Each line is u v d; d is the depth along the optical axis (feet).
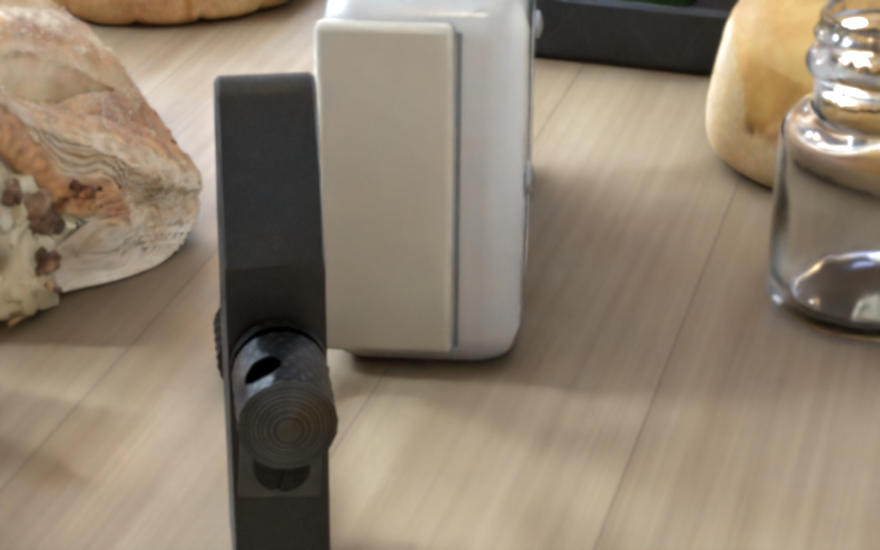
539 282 1.270
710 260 1.299
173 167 1.291
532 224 1.347
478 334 1.150
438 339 1.150
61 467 1.072
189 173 1.311
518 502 1.043
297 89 0.864
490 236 1.126
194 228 1.340
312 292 0.875
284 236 0.866
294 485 0.902
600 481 1.061
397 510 1.035
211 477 1.063
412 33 1.075
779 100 1.367
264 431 0.831
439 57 1.079
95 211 1.242
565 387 1.150
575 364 1.175
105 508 1.036
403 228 1.122
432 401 1.136
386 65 1.083
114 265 1.269
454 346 1.154
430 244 1.125
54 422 1.114
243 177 0.861
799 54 1.361
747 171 1.398
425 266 1.131
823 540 1.012
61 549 1.003
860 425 1.113
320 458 0.906
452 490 1.053
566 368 1.170
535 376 1.162
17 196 1.179
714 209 1.370
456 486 1.056
